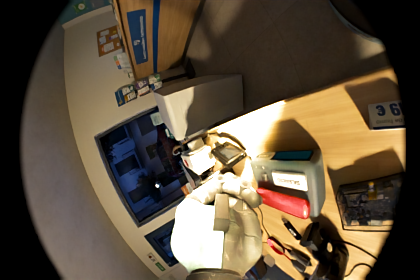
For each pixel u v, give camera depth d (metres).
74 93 1.319
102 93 1.605
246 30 0.849
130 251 1.602
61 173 0.854
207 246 0.086
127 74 1.815
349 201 0.096
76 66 1.285
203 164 0.476
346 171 0.102
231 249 0.085
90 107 1.501
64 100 1.168
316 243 0.130
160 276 1.845
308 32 0.478
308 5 0.376
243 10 0.751
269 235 0.348
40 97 0.605
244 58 1.033
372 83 0.050
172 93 0.816
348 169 0.099
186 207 0.119
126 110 1.826
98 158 1.570
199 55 1.640
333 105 0.098
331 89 0.094
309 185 0.122
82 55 1.323
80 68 1.337
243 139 0.288
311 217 0.175
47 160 0.658
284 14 0.531
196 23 1.319
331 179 0.126
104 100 1.629
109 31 1.541
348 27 0.244
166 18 1.012
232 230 0.094
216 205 0.101
